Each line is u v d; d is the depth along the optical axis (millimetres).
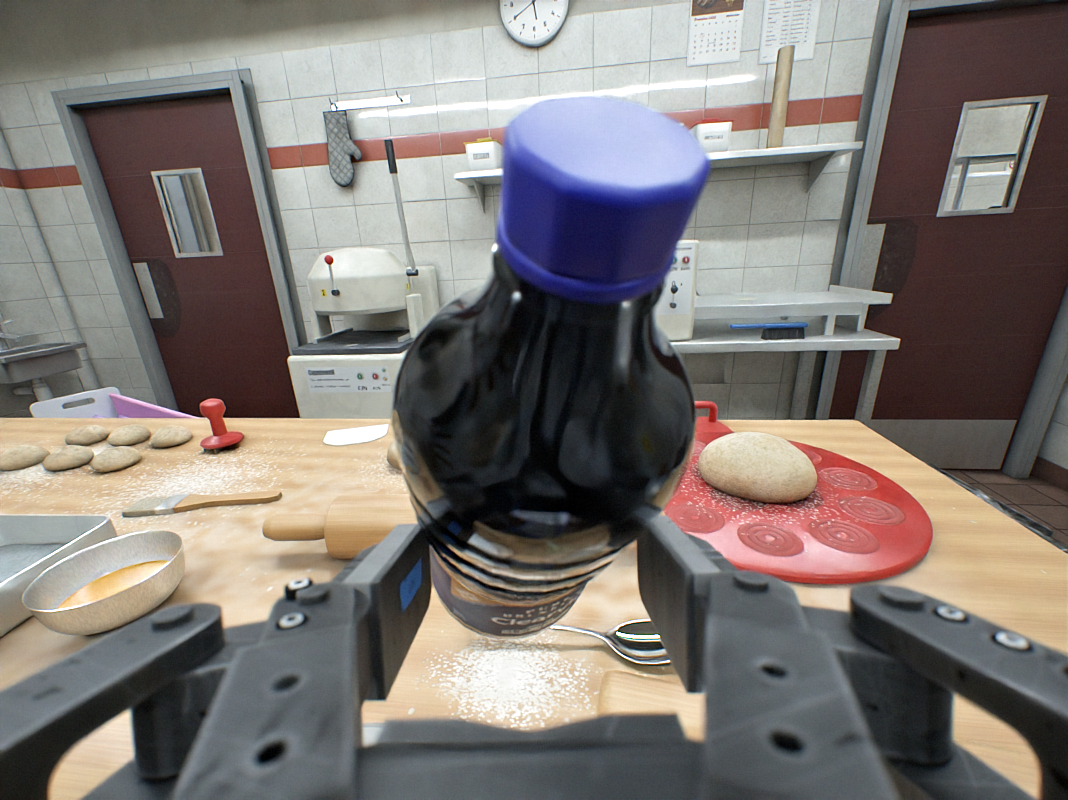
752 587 68
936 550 491
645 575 108
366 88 2191
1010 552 482
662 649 383
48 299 2715
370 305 1984
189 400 2921
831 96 1964
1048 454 2288
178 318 2730
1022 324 2147
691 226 2208
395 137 2247
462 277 2440
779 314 1764
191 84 2213
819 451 704
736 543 499
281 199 2425
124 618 419
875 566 454
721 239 2210
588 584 466
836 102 1968
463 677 371
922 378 2288
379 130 2247
